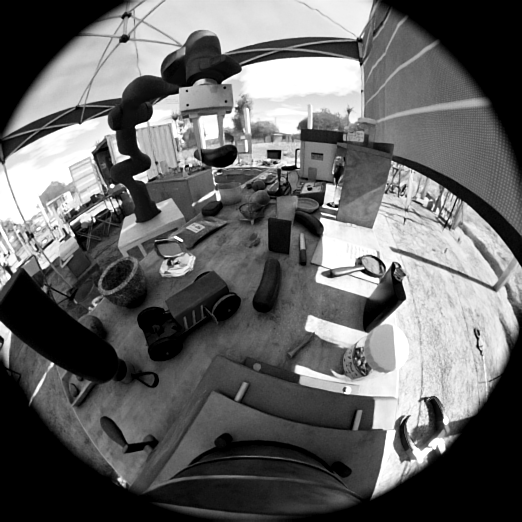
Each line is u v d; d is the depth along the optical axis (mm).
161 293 354
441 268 1157
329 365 209
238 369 156
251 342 260
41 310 59
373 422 74
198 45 148
